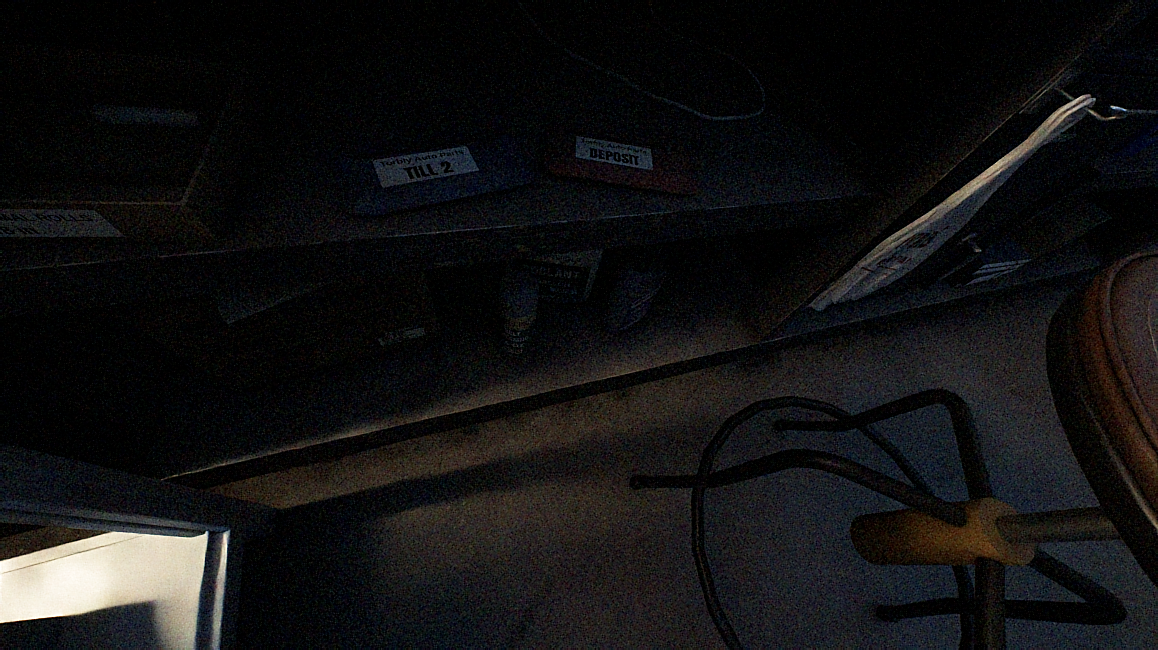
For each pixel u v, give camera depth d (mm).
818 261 743
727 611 733
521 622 664
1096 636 849
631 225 498
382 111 485
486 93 545
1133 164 898
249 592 615
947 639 786
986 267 1133
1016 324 1323
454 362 768
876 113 714
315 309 583
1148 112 588
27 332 647
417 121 489
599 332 868
